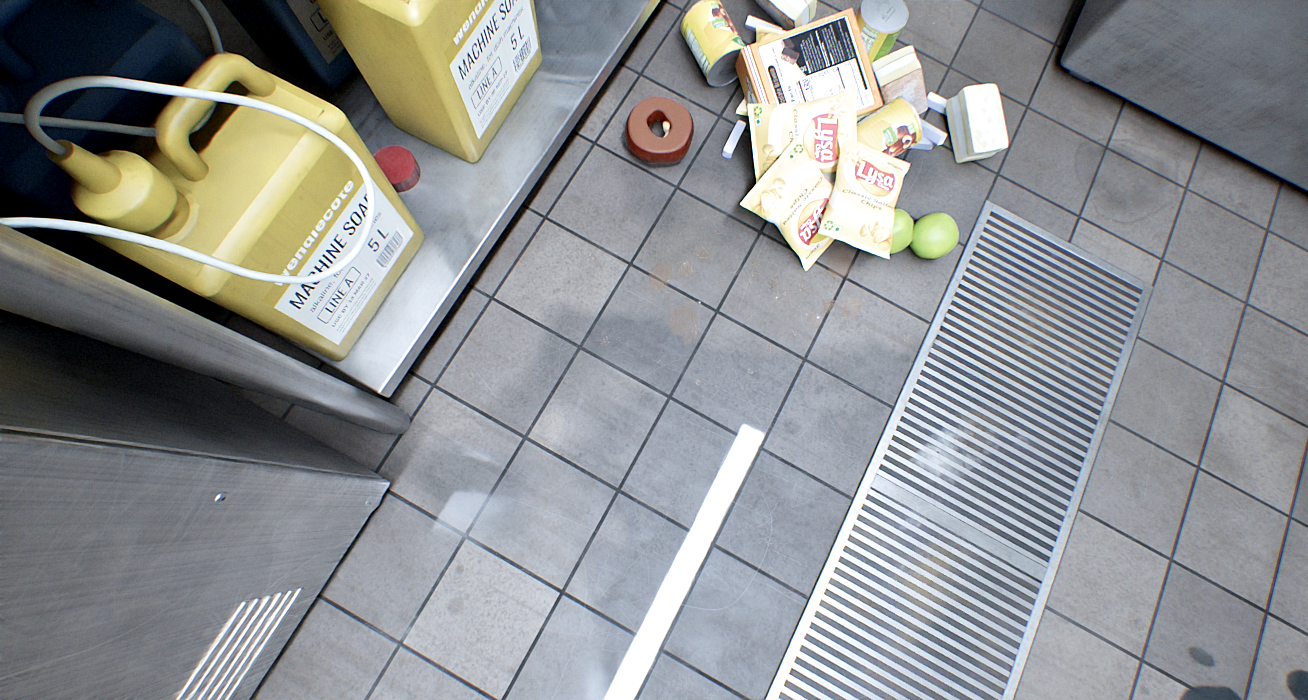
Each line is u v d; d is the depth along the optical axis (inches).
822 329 34.96
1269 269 38.23
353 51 24.17
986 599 32.03
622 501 31.81
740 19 39.67
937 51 40.27
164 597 15.65
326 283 22.58
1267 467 35.04
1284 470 35.08
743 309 34.88
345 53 28.86
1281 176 38.80
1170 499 34.13
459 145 27.78
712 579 31.23
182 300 32.54
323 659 29.00
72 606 12.90
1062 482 33.87
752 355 34.26
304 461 20.51
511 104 29.70
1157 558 33.27
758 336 34.56
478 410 32.36
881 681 30.67
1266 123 36.50
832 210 32.40
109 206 15.89
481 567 30.51
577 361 33.41
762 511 32.24
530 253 34.69
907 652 31.09
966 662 31.17
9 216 29.68
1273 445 35.40
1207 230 38.56
